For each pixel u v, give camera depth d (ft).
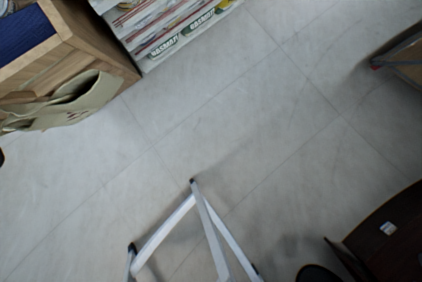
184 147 5.592
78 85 2.283
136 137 5.638
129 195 5.354
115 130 5.673
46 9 1.235
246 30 6.288
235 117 5.759
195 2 3.266
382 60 5.528
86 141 5.614
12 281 5.101
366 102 5.876
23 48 1.637
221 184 5.417
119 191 5.372
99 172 5.460
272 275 5.111
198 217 5.268
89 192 5.367
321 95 5.900
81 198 5.340
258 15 6.391
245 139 5.644
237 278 5.082
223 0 5.078
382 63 5.460
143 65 5.591
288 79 5.987
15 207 5.320
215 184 5.416
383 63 5.441
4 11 1.726
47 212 5.289
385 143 5.682
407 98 5.920
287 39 6.235
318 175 5.490
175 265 5.095
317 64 6.082
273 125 5.723
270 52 6.149
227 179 5.441
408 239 5.000
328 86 5.953
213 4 4.453
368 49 6.185
